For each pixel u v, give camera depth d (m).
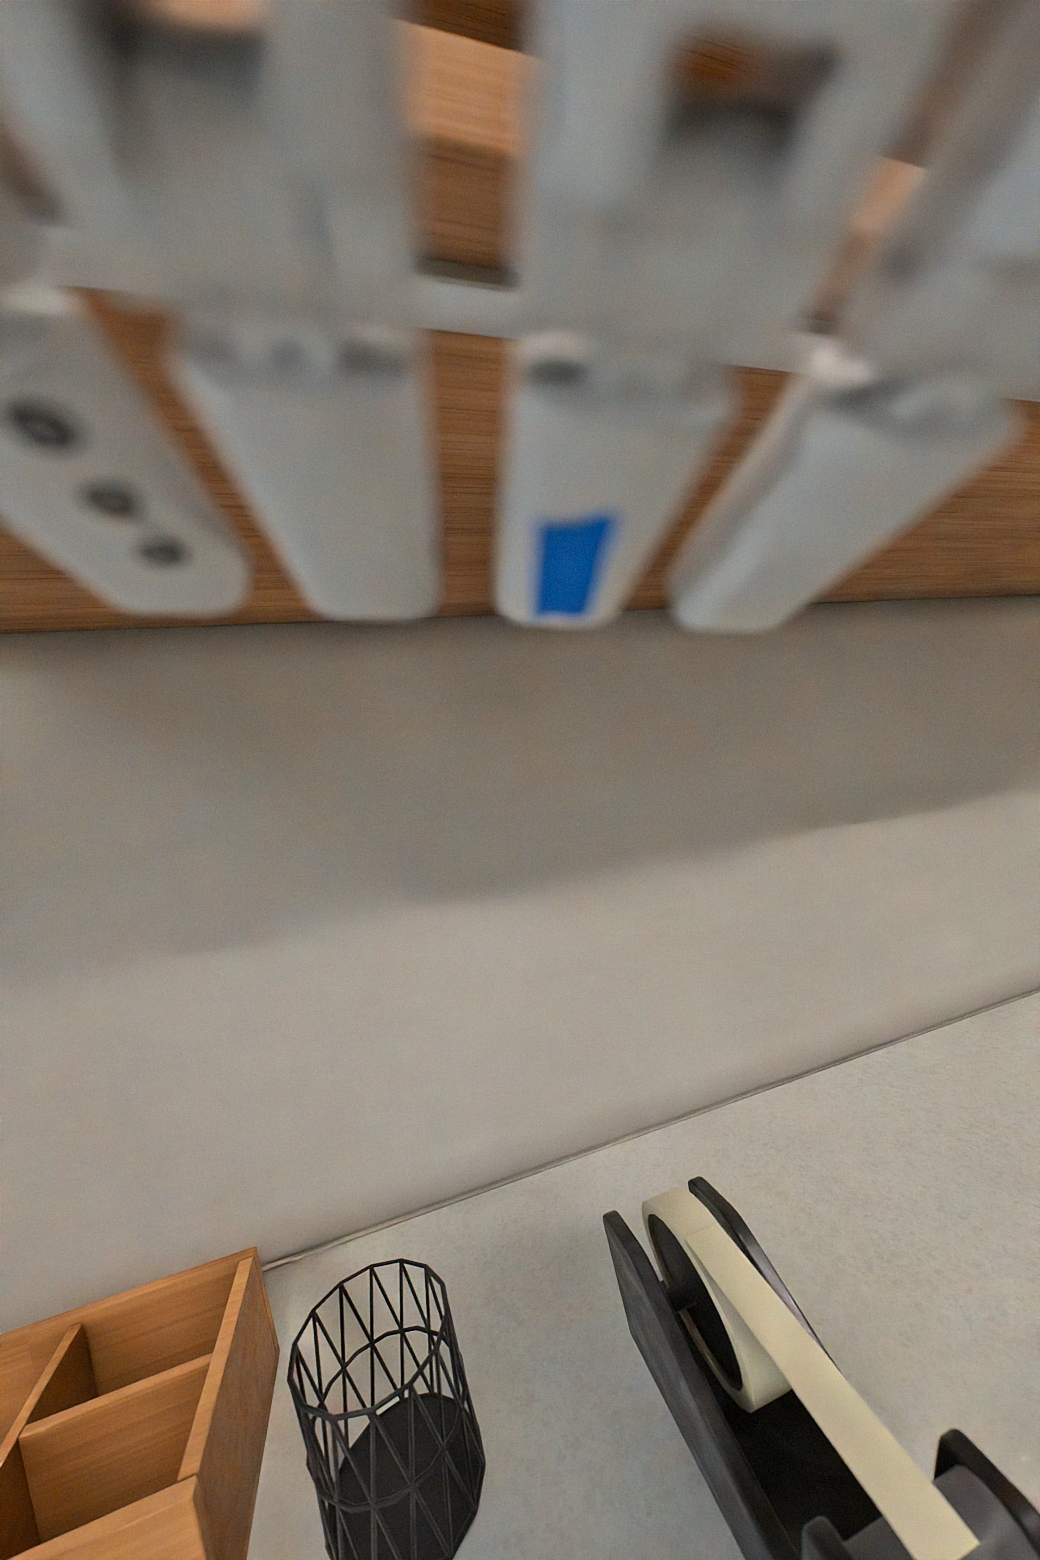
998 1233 0.333
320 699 0.433
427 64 0.130
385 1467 0.256
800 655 0.576
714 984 0.509
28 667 0.380
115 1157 0.367
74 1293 0.354
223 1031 0.392
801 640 0.578
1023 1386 0.255
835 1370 0.194
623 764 0.504
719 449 0.275
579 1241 0.370
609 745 0.502
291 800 0.420
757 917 0.530
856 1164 0.404
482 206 0.146
